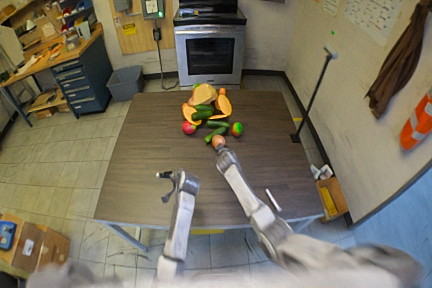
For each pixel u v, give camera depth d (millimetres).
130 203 766
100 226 1367
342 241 1325
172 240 452
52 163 1714
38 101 2142
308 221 841
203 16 1470
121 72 2417
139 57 2411
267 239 421
